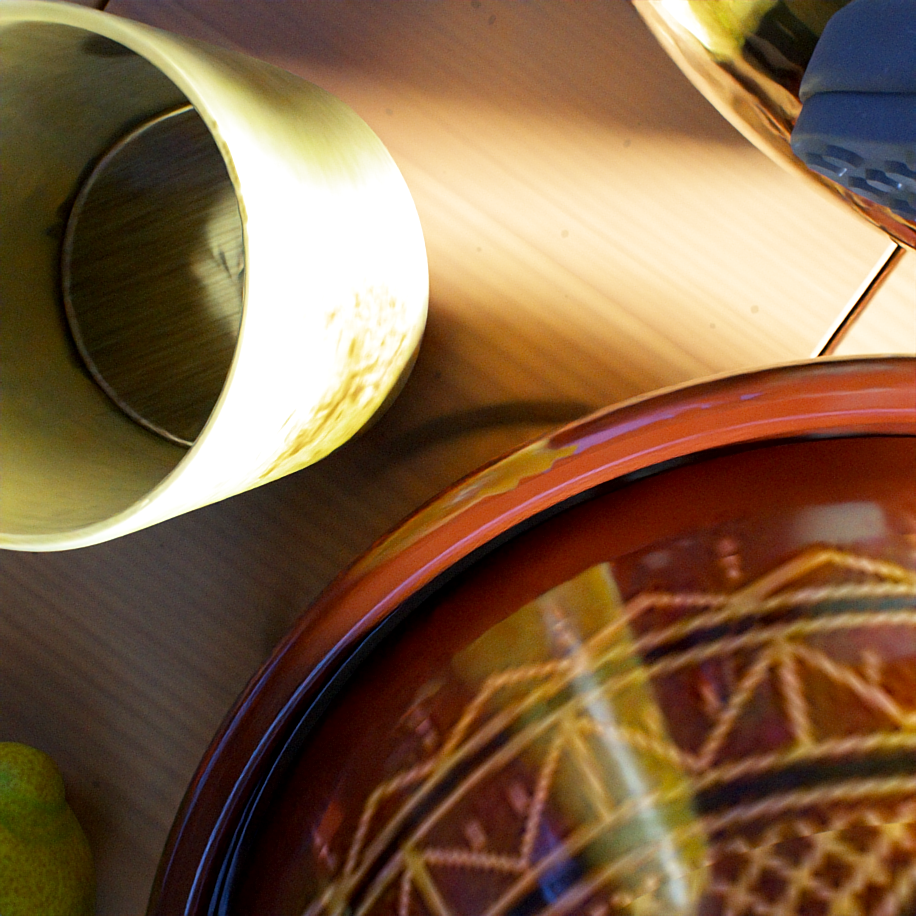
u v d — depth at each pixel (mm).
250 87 192
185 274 284
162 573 316
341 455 306
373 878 240
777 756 209
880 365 234
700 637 226
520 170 291
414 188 294
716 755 213
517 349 297
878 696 211
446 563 249
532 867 218
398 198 255
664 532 241
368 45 291
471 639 247
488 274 295
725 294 289
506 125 290
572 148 289
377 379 248
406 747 245
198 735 321
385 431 303
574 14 284
